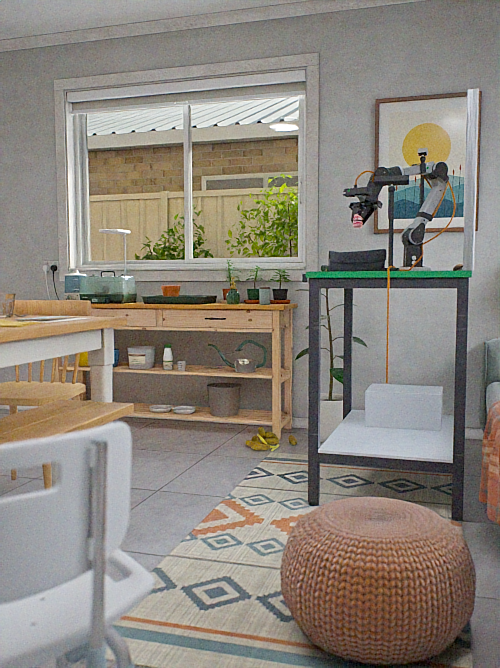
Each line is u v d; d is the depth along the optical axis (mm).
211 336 4086
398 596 1420
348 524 1574
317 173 3800
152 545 2209
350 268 2585
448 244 3635
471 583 1530
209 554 2124
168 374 4193
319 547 1523
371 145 3711
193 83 3988
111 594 1095
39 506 894
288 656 1547
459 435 2387
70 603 1082
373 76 3677
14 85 4342
